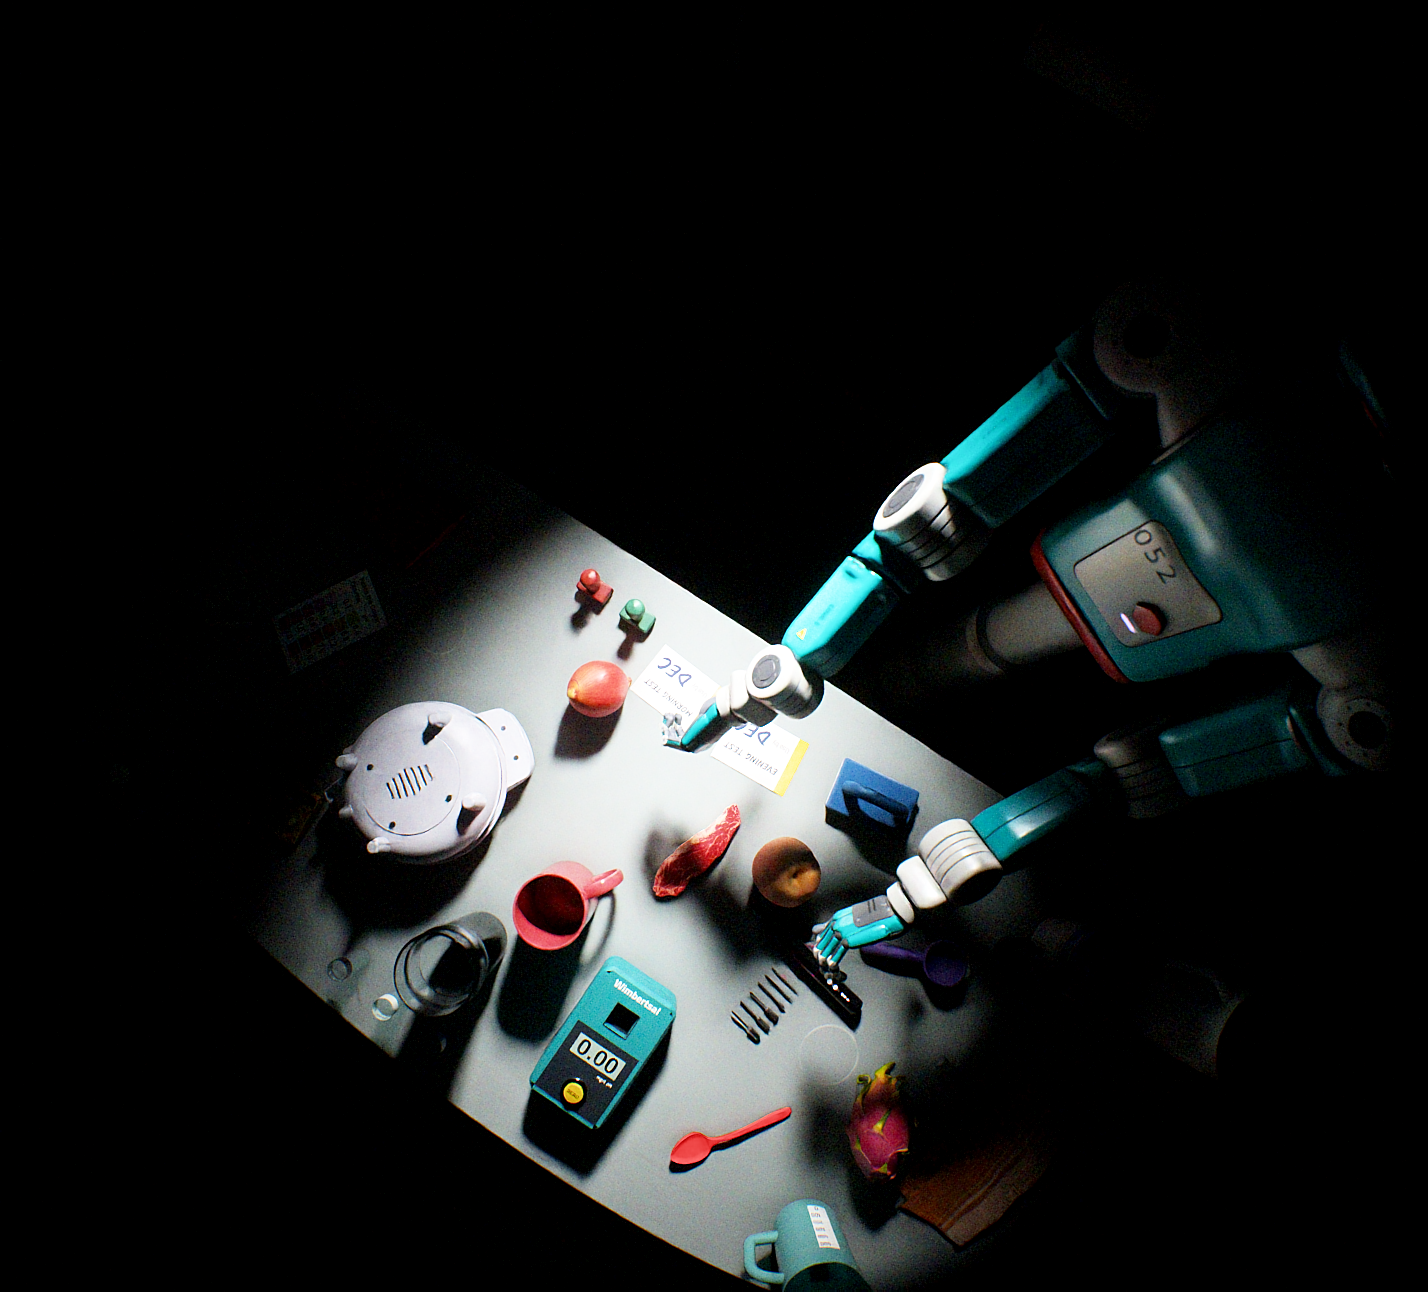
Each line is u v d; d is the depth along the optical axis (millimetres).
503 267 1475
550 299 1974
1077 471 1886
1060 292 1616
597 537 848
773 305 1994
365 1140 1367
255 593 813
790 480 1842
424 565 830
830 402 1912
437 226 1505
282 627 801
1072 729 1689
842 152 1721
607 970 669
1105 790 535
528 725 784
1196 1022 601
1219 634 423
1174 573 435
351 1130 1371
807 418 1895
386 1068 1419
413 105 2187
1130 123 1084
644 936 728
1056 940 690
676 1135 672
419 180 1547
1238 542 356
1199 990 634
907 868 564
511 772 732
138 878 1495
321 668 792
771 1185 660
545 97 1868
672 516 1802
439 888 732
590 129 1957
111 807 1181
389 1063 1423
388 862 682
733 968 722
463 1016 697
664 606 827
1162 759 506
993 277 1916
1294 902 1577
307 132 1891
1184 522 394
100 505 1757
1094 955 638
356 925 717
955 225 1922
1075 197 1849
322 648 797
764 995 716
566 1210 1350
